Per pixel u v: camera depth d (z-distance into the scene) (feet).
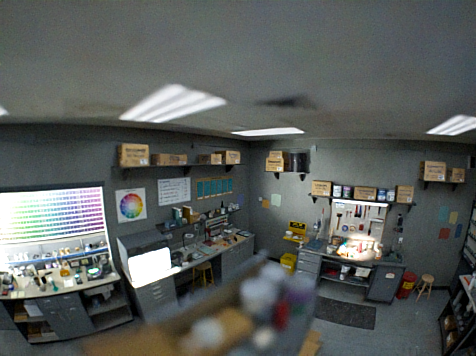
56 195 8.521
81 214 10.043
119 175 7.197
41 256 6.680
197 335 1.699
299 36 1.717
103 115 4.952
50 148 4.627
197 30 1.662
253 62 2.464
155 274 6.945
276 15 1.401
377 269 7.173
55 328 2.867
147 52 1.984
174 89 3.498
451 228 5.473
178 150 9.695
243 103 4.588
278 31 1.660
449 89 1.609
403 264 6.252
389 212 8.476
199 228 11.051
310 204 11.834
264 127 8.291
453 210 5.504
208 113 5.736
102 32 1.318
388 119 4.635
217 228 12.309
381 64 1.871
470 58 0.640
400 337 3.790
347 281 8.605
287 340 2.023
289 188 12.807
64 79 2.042
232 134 11.005
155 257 8.274
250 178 14.913
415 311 4.841
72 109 3.726
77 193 9.862
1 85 1.046
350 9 1.082
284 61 2.348
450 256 5.178
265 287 2.729
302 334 2.956
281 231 13.252
